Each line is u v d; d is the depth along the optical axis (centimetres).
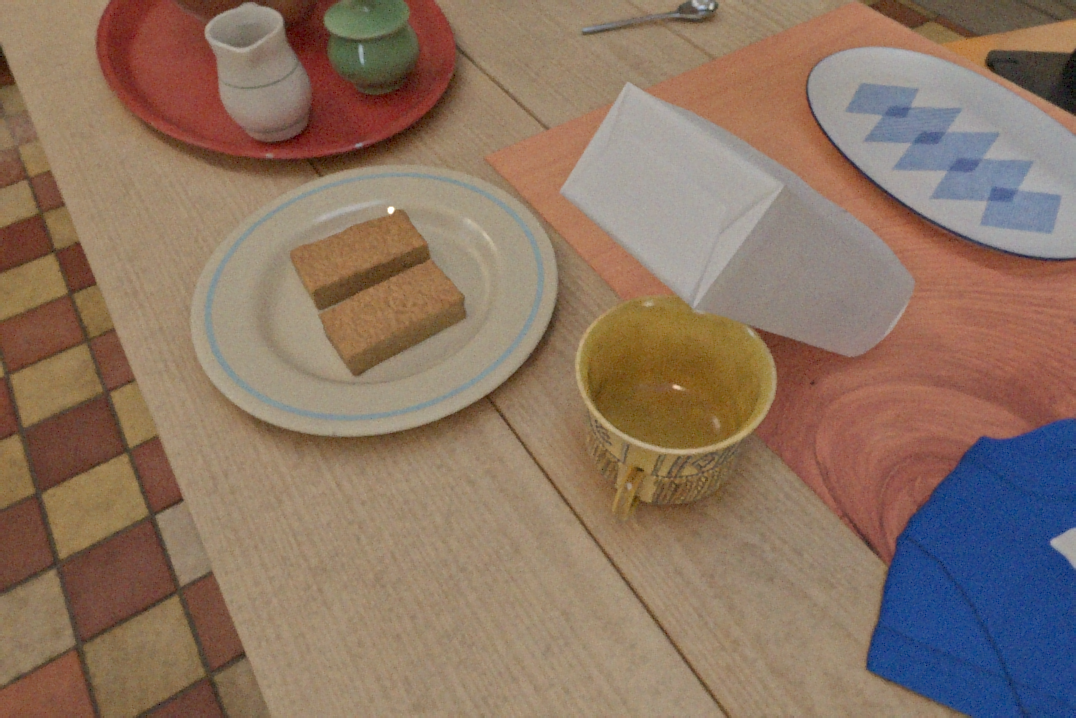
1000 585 38.0
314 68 69.6
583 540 40.9
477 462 44.1
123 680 113.1
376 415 43.6
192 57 71.4
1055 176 56.1
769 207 30.2
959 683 35.5
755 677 36.4
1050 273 51.4
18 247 171.6
